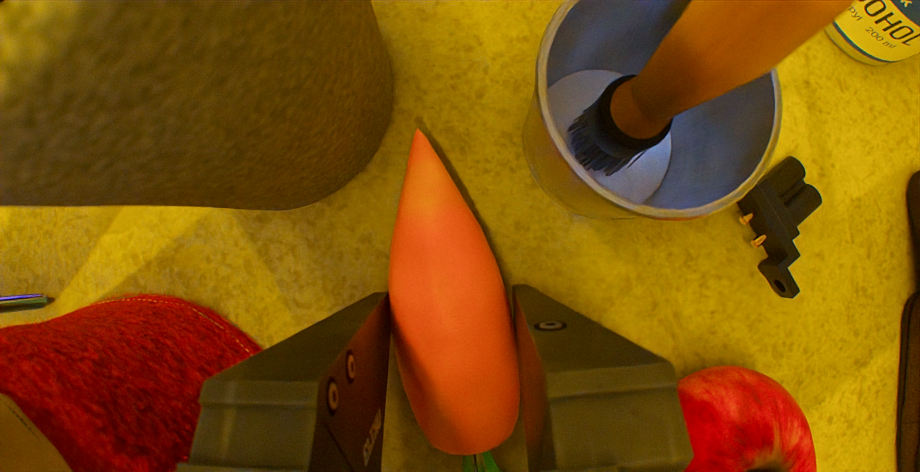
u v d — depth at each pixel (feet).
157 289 0.705
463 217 0.575
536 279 0.699
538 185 0.705
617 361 0.340
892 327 0.689
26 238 0.711
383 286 0.701
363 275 0.702
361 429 0.437
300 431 0.316
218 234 0.707
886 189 0.699
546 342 0.394
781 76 0.708
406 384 0.593
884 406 0.683
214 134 0.281
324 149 0.483
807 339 0.690
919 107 0.704
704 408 0.535
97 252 0.708
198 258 0.706
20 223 0.712
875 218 0.697
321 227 0.706
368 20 0.448
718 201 0.445
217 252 0.706
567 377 0.327
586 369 0.331
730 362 0.691
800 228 0.698
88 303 0.698
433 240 0.556
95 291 0.705
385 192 0.707
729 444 0.501
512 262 0.701
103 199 0.278
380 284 0.701
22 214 0.713
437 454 0.690
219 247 0.706
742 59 0.292
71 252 0.709
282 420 0.322
